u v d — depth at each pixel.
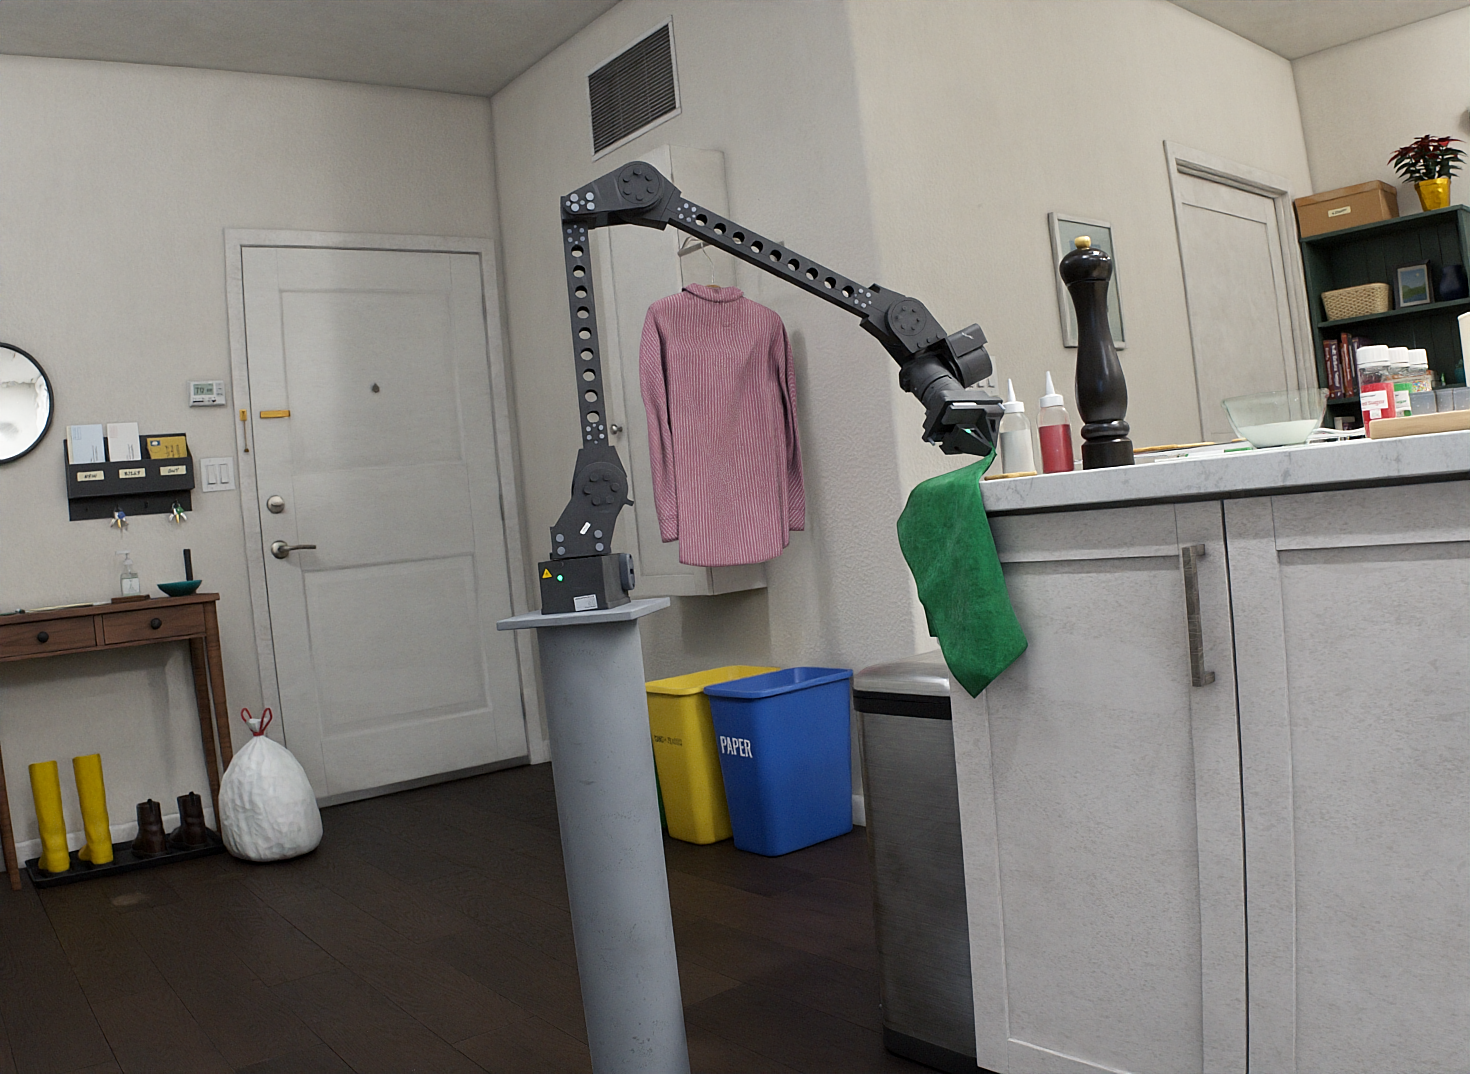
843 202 3.120
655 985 1.451
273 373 4.017
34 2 3.141
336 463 4.158
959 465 3.184
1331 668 1.120
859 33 3.058
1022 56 3.524
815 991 2.116
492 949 2.489
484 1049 1.965
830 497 3.256
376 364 4.273
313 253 4.131
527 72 4.381
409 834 3.582
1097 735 1.355
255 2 3.449
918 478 3.077
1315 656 1.133
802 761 3.068
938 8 3.281
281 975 2.376
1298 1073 1.158
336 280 4.184
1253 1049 1.196
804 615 3.379
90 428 3.596
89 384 3.605
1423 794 1.047
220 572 3.858
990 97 3.399
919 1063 1.774
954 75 3.299
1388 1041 1.076
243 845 3.284
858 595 3.200
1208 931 1.240
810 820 3.084
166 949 2.561
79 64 3.597
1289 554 1.150
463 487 4.468
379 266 4.295
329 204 4.177
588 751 1.438
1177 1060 1.282
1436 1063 1.034
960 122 3.298
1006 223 3.396
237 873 3.219
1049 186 3.552
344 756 4.094
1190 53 4.245
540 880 2.994
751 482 3.176
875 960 2.238
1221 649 1.213
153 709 3.677
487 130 4.612
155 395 3.746
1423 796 1.047
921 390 1.559
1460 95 4.288
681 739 3.192
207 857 3.416
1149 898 1.307
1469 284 4.130
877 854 1.810
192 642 3.725
